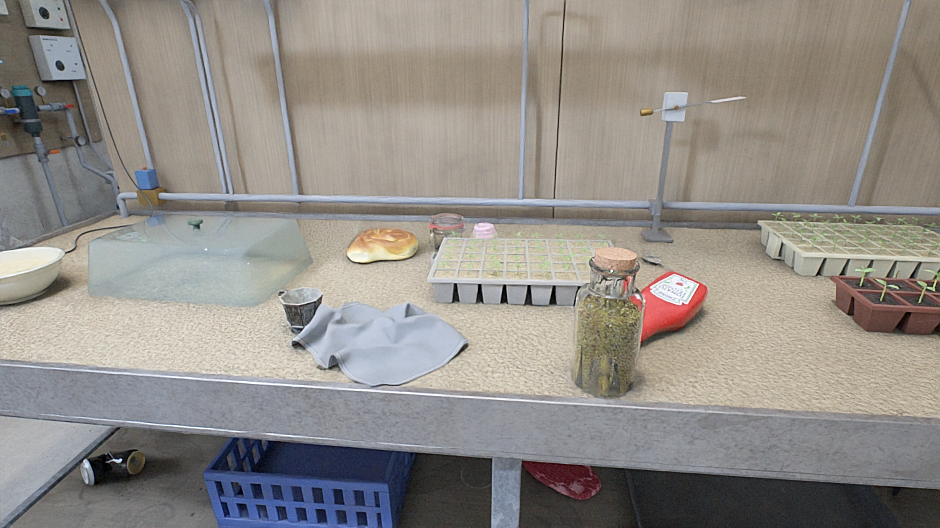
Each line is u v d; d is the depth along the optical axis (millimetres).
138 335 757
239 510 1059
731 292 879
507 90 1208
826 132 1158
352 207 1374
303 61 1238
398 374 652
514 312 816
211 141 1349
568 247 963
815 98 1133
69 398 668
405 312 754
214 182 1394
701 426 563
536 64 1178
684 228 1234
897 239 990
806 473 572
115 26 1231
